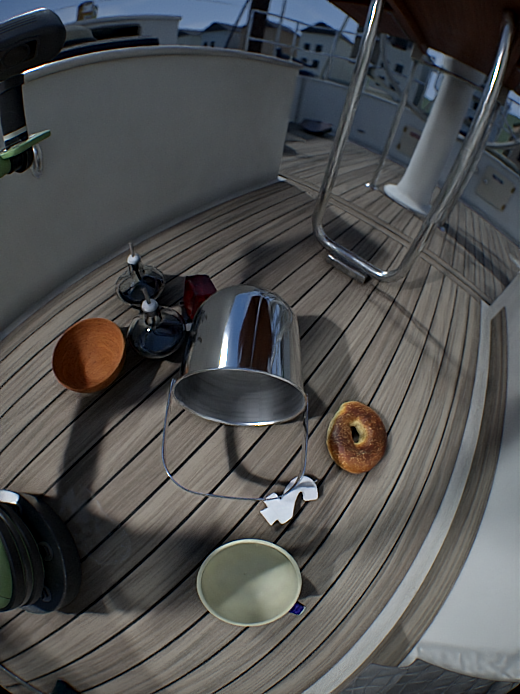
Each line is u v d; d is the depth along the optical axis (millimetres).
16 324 392
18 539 139
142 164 450
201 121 477
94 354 374
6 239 300
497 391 383
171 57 297
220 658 158
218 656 160
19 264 350
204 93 421
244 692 117
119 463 300
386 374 438
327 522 292
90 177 376
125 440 320
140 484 290
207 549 256
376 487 324
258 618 176
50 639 101
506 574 112
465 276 699
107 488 277
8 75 60
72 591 163
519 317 420
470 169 647
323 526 288
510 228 1209
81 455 294
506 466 248
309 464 338
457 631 97
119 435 322
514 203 1085
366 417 362
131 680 98
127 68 261
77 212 401
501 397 359
